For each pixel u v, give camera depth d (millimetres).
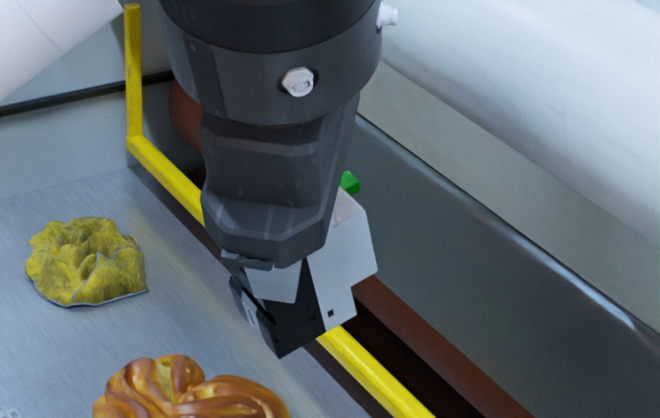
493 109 594
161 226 1143
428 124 840
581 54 550
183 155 1268
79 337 994
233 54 437
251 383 890
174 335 1005
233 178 502
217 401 864
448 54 611
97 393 938
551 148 566
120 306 1033
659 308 702
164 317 1025
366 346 1029
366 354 918
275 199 509
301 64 441
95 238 1062
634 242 693
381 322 1042
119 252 1049
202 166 1250
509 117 585
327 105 466
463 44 601
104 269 1034
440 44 615
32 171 1171
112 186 1197
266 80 446
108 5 384
